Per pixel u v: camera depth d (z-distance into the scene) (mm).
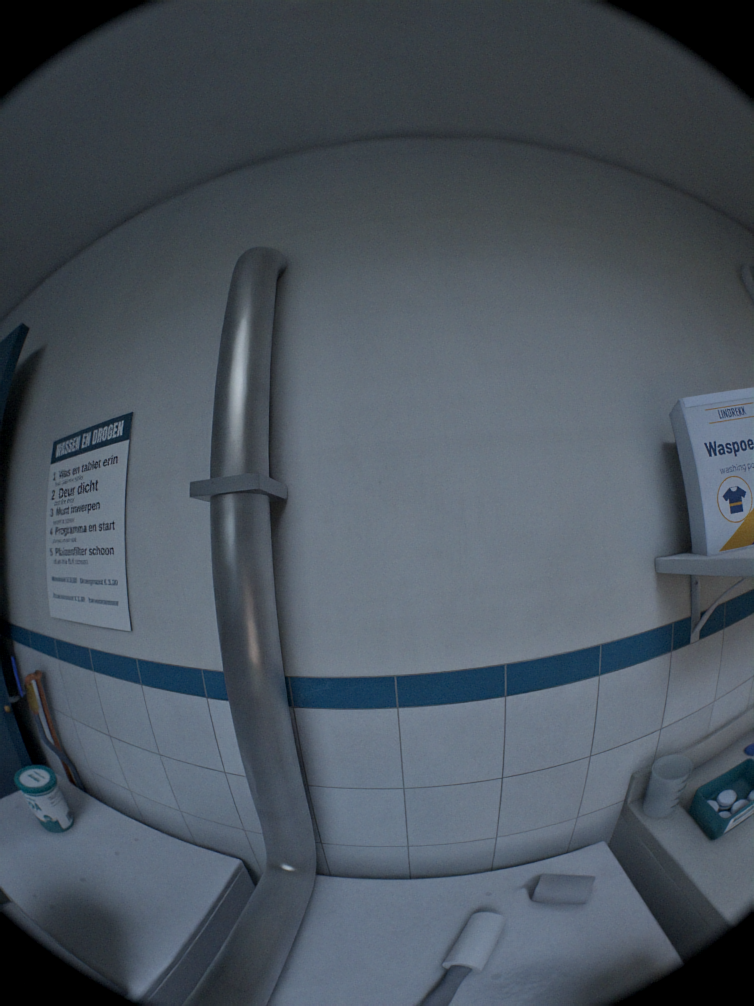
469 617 423
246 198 590
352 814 392
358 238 524
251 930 152
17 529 539
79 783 409
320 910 247
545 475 436
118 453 509
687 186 452
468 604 425
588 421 438
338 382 483
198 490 382
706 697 346
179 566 472
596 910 142
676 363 432
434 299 488
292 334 504
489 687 404
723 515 286
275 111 447
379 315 493
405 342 482
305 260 528
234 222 575
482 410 456
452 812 377
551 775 370
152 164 494
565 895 186
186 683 445
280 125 502
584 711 381
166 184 593
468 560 433
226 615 365
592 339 454
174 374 522
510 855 347
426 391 468
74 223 555
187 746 430
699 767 305
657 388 432
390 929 207
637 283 459
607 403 438
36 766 294
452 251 500
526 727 389
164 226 618
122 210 615
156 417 514
